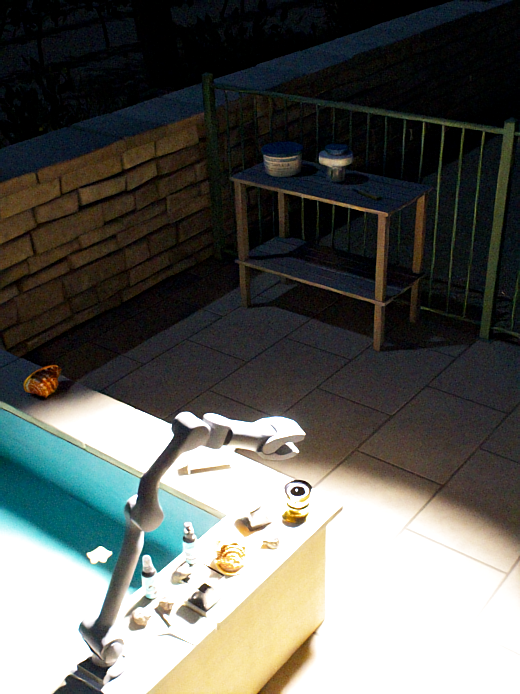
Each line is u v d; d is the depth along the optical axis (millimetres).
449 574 3037
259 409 3953
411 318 4572
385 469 3546
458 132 7364
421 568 3067
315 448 3686
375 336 4304
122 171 4612
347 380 4129
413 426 3792
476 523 3253
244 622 2427
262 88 5264
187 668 2255
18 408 3131
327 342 4443
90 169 4388
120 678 2086
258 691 2648
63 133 4591
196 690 2332
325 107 5847
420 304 4581
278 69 5690
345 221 5799
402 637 2811
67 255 4461
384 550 3153
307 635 2808
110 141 4441
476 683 2649
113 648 2024
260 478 2737
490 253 4153
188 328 4625
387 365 4228
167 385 4153
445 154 6889
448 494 3399
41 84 5931
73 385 3246
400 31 6530
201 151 5007
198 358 4355
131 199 4679
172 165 4846
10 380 3294
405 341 4422
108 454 2879
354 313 4694
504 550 3128
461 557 3105
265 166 4388
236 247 5507
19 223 4144
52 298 4453
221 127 5072
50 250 4345
